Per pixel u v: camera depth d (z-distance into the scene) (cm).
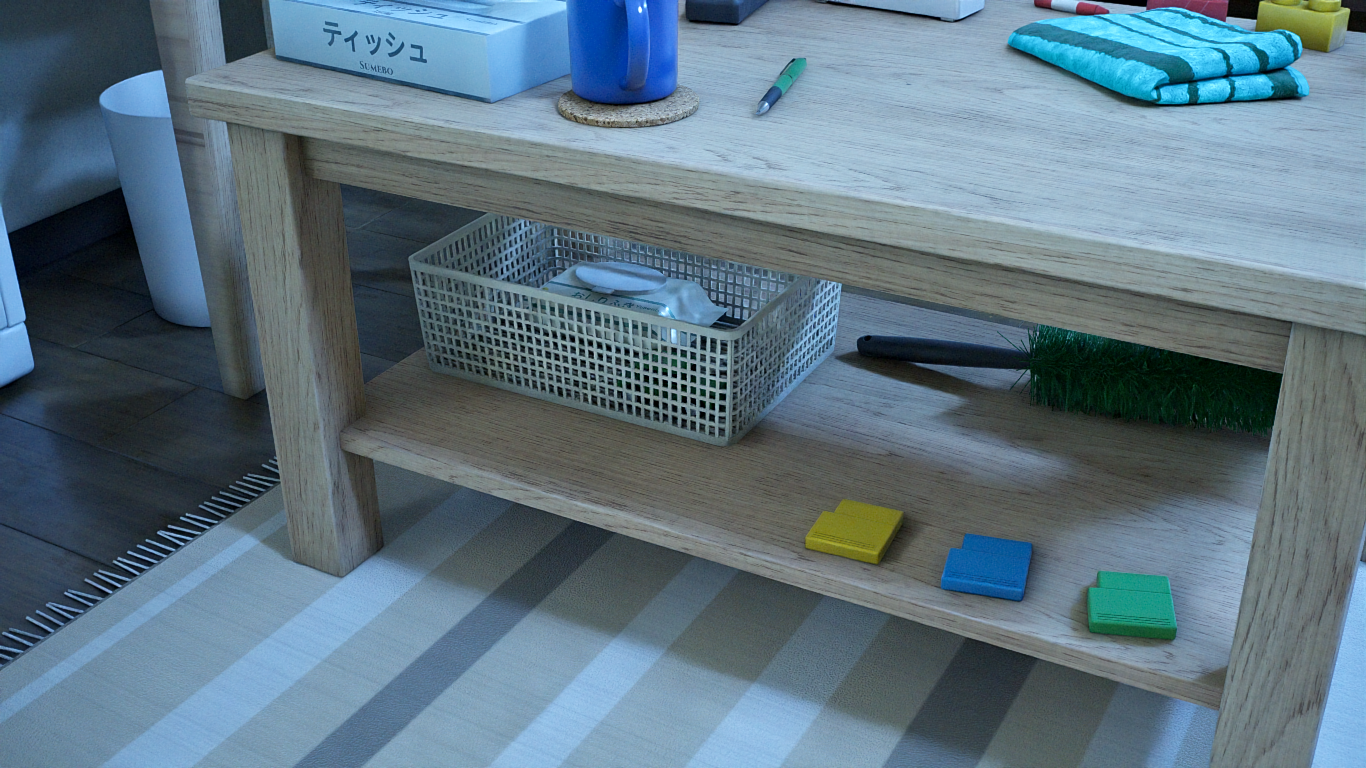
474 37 108.7
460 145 106.6
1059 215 89.3
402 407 135.4
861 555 112.6
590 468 125.5
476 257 145.9
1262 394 124.0
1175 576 110.5
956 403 134.5
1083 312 93.0
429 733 117.9
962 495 120.9
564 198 109.1
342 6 116.6
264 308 126.8
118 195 212.5
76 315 189.2
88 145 206.4
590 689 122.4
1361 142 100.4
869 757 114.7
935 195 92.5
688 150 100.5
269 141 118.6
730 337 122.8
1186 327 90.1
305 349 126.4
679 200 99.4
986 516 118.1
